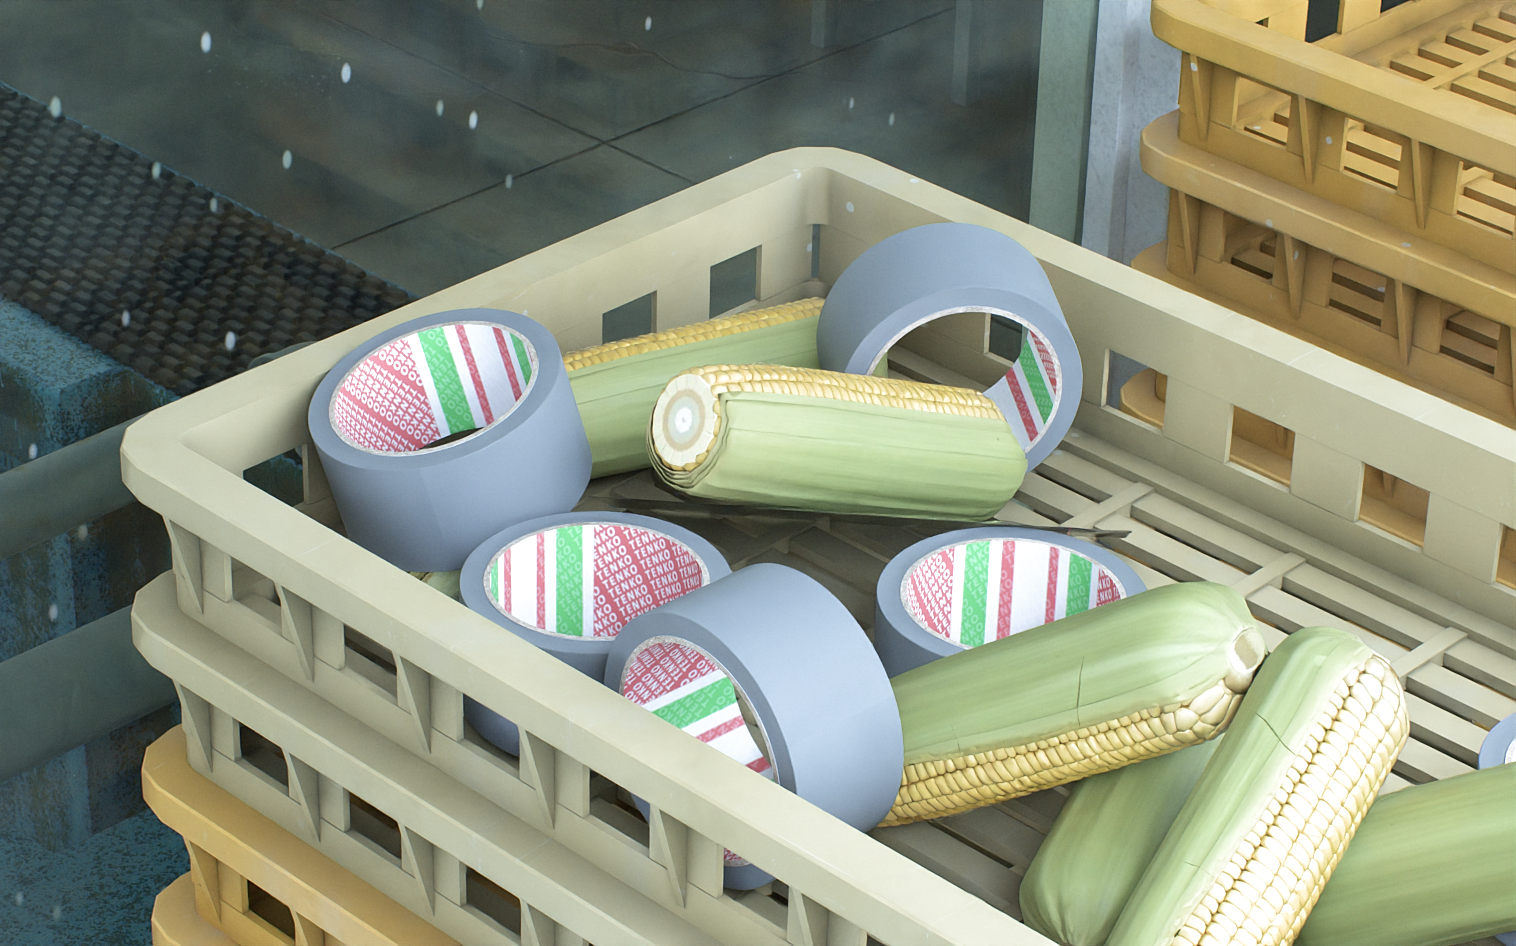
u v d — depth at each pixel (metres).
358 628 1.328
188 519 1.383
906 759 1.288
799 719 1.245
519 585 1.406
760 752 1.340
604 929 1.283
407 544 1.422
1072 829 1.247
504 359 1.468
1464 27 1.981
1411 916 1.219
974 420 1.473
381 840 1.442
